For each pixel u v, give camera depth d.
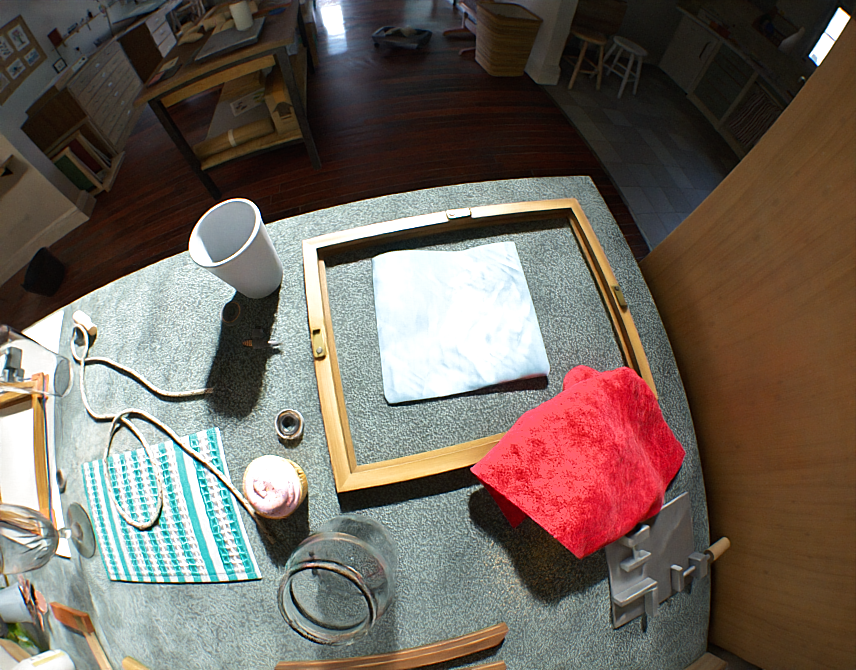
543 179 0.415
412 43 2.011
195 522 0.278
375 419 0.320
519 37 1.492
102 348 0.342
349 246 0.371
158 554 0.261
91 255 1.426
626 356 0.330
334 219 0.392
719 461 0.289
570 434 0.267
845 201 0.085
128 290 0.369
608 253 0.379
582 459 0.256
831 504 0.107
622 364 0.334
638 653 0.219
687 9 1.370
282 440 0.313
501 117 1.662
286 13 0.901
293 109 1.183
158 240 1.423
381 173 1.502
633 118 1.761
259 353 0.340
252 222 0.312
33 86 0.862
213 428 0.312
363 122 1.640
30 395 0.303
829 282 0.124
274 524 0.286
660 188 1.531
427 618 0.256
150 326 0.351
